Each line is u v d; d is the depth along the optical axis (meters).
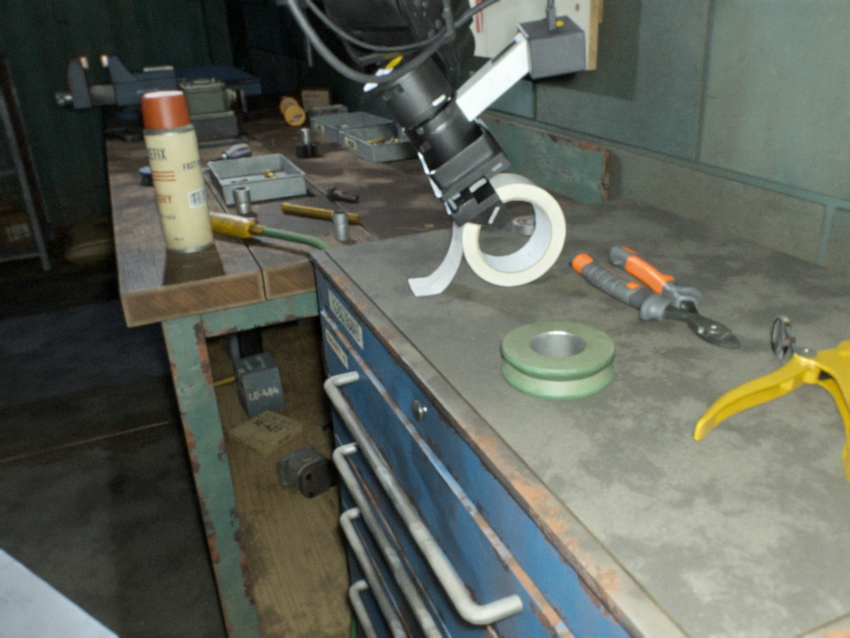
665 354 0.579
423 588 0.691
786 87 0.784
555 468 0.450
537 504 0.426
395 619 0.677
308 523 1.556
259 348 2.108
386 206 1.186
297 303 1.019
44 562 1.778
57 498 2.007
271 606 1.350
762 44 0.801
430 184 1.306
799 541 0.383
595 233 0.862
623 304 0.671
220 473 1.061
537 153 1.255
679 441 0.470
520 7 1.169
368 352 0.715
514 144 1.323
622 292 0.651
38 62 3.976
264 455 1.784
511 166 1.350
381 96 0.626
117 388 2.565
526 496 0.434
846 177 0.739
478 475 0.505
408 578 0.608
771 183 0.833
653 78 0.972
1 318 3.199
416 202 1.199
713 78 0.876
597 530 0.398
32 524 1.911
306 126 1.941
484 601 0.533
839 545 0.379
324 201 1.235
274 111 2.222
